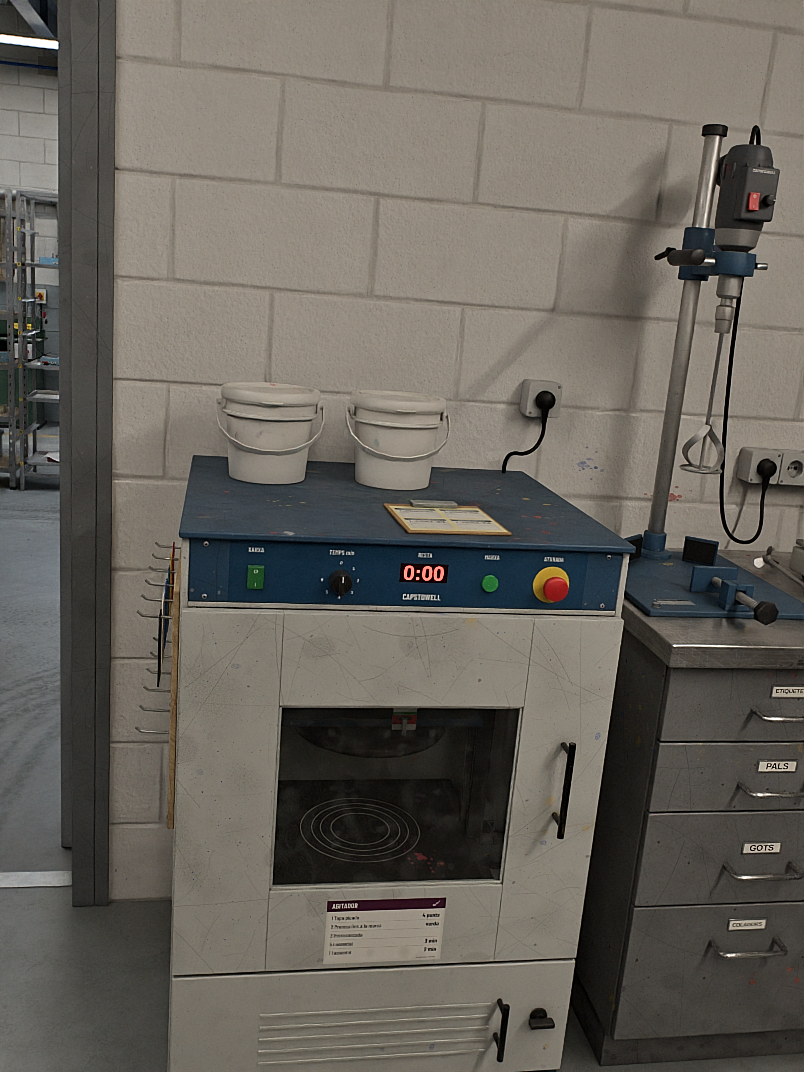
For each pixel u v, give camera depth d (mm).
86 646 2112
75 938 2158
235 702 1509
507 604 1567
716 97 2050
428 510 1675
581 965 2001
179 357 2004
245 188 1943
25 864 2406
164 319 1981
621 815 1834
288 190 1958
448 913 1670
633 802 1784
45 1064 1814
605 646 1590
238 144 1921
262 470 1797
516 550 1546
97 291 1937
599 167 2047
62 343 2171
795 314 2201
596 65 1995
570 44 1976
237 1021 1655
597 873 1936
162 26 1847
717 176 1950
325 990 1668
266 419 1758
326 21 1891
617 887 1840
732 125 2071
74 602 2083
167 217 1933
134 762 2210
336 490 1803
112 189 1893
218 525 1485
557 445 2186
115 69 1845
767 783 1753
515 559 1549
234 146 1920
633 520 2262
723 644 1633
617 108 2023
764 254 2153
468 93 1968
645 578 1947
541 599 1573
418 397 1923
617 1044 1910
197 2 1847
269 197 1955
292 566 1492
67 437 2224
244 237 1966
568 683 1596
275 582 1494
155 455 2046
